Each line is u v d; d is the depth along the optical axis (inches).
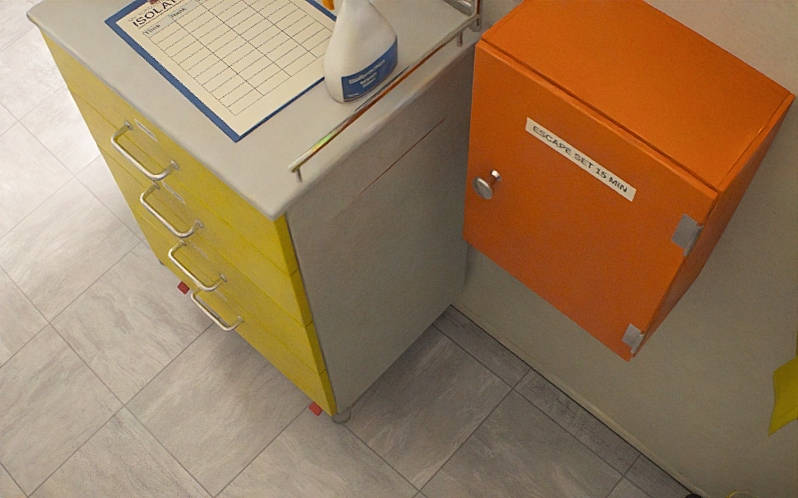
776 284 41.18
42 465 67.85
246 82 41.05
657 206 32.55
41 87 89.25
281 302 48.49
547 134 34.57
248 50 42.14
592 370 63.93
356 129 39.56
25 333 74.14
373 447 68.24
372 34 37.96
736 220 40.27
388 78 41.10
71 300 75.72
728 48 33.14
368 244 48.22
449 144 48.44
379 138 41.36
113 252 78.16
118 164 55.34
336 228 43.78
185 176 44.48
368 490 66.46
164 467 67.72
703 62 32.97
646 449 66.13
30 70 90.71
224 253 50.35
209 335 73.62
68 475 67.41
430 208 52.20
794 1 28.92
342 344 54.76
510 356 71.85
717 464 59.41
